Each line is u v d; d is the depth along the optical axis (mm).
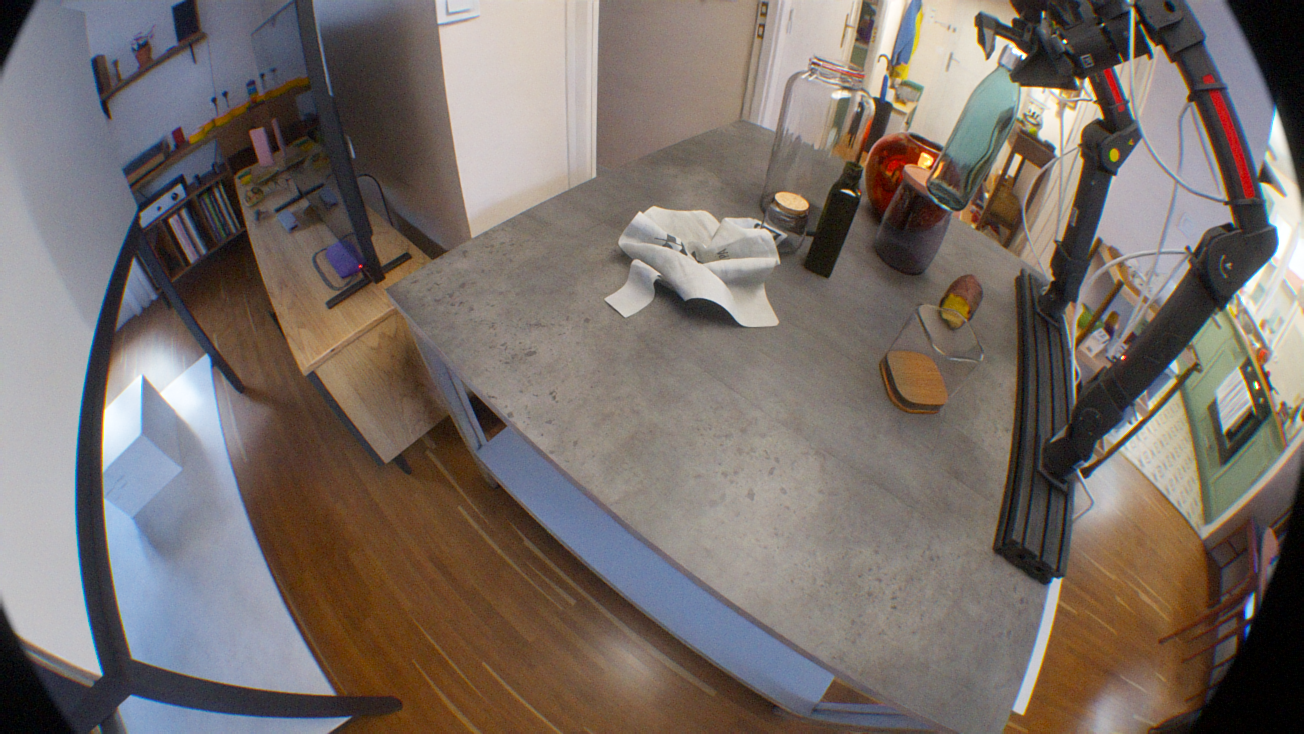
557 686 767
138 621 393
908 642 295
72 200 265
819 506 407
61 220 226
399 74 665
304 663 534
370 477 1088
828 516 399
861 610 326
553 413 476
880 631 308
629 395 498
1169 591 523
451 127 645
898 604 325
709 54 1503
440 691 717
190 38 959
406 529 999
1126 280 733
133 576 473
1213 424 816
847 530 387
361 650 746
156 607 456
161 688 128
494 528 1034
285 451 1097
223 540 664
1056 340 550
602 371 520
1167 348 190
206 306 1532
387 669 728
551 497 878
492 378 503
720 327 579
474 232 818
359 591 855
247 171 1339
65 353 215
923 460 441
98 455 245
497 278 628
